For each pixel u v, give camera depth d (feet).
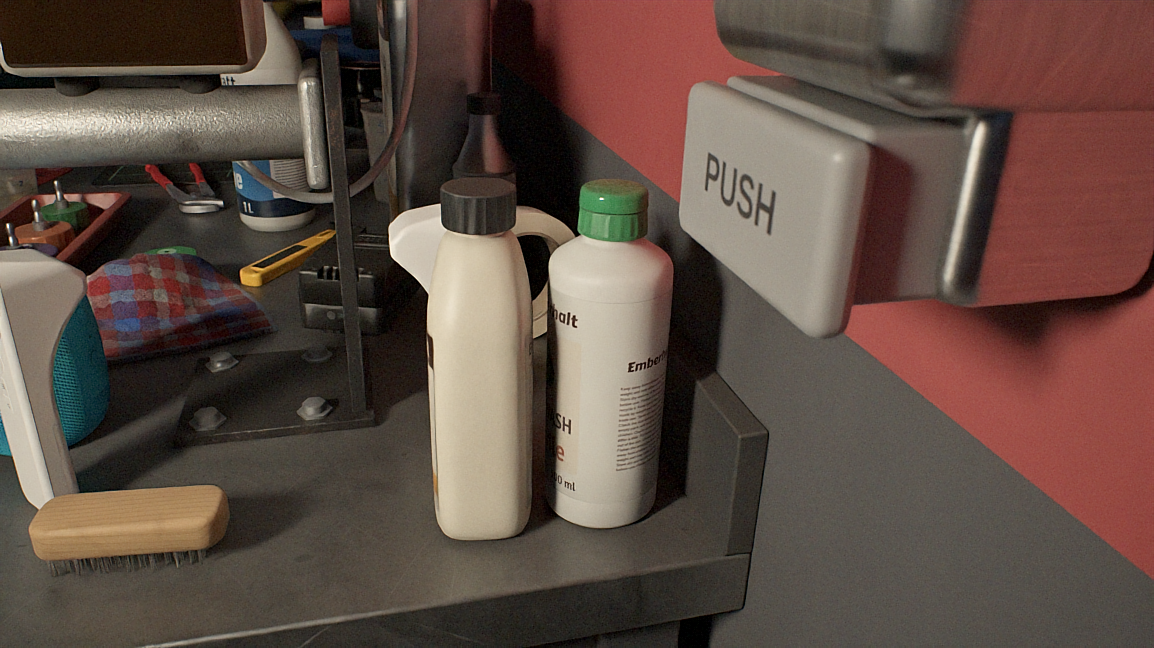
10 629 1.338
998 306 0.912
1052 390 0.847
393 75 2.712
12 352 1.439
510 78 3.520
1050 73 0.573
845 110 0.669
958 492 0.999
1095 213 0.662
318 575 1.479
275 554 1.525
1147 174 0.660
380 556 1.530
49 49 1.517
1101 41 0.569
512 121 3.550
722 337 1.631
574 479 1.580
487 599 1.451
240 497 1.675
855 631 1.244
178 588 1.437
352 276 1.806
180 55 1.576
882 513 1.154
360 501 1.677
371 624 1.408
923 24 0.546
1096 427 0.798
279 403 1.962
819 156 0.614
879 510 1.161
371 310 2.275
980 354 0.945
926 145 0.627
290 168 3.083
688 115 0.844
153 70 1.584
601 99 2.284
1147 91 0.605
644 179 1.997
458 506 1.526
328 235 3.001
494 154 2.612
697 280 1.730
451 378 1.423
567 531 1.612
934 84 0.563
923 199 0.646
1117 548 0.784
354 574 1.485
